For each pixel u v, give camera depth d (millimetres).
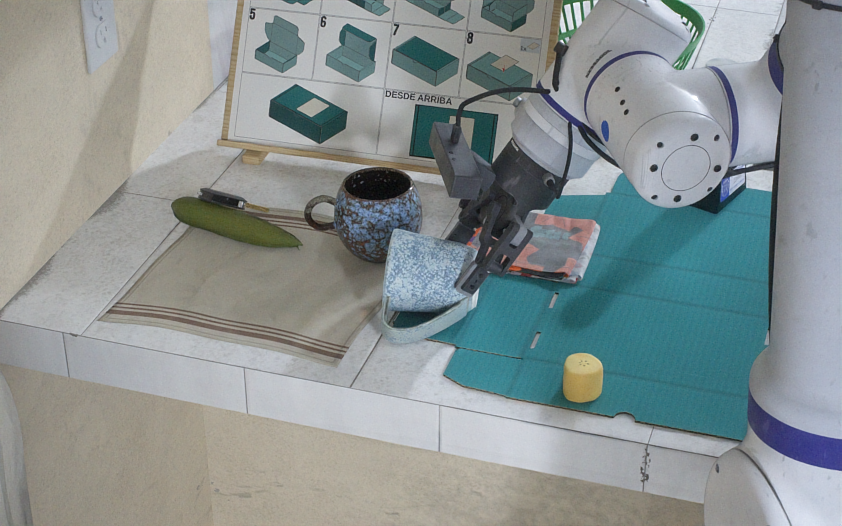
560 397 1644
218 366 1707
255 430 2399
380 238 1821
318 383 1675
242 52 2081
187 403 2351
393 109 2035
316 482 2414
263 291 1819
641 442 1585
